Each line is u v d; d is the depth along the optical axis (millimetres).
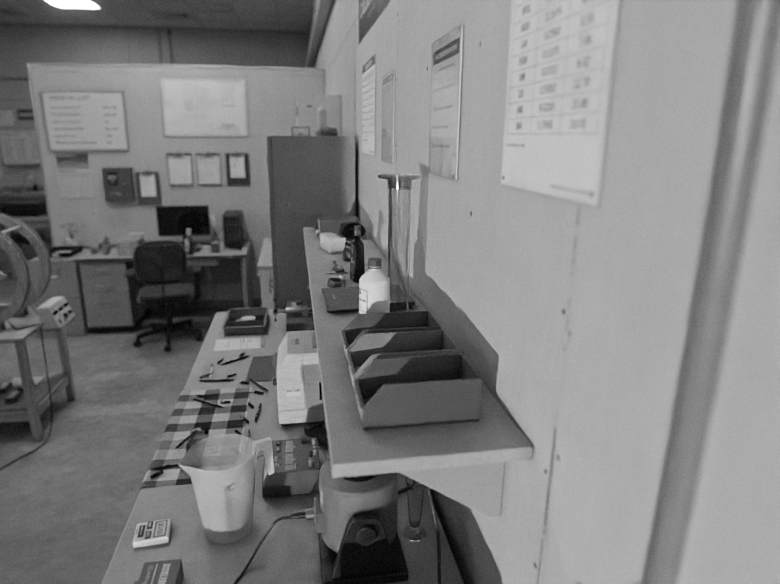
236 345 2392
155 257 4435
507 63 856
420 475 901
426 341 1076
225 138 5381
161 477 1456
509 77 841
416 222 1545
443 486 915
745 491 418
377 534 1087
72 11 7633
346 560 1092
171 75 5147
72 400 3755
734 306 424
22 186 9009
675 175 486
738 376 422
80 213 5338
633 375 560
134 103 5158
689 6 458
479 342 1041
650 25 510
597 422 632
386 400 842
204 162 5391
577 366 674
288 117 5428
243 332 2524
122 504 2703
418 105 1468
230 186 5512
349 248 1977
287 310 2590
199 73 5184
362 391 944
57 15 7873
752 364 408
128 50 8823
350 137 2798
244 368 2158
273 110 5387
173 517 1304
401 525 1289
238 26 8776
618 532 594
